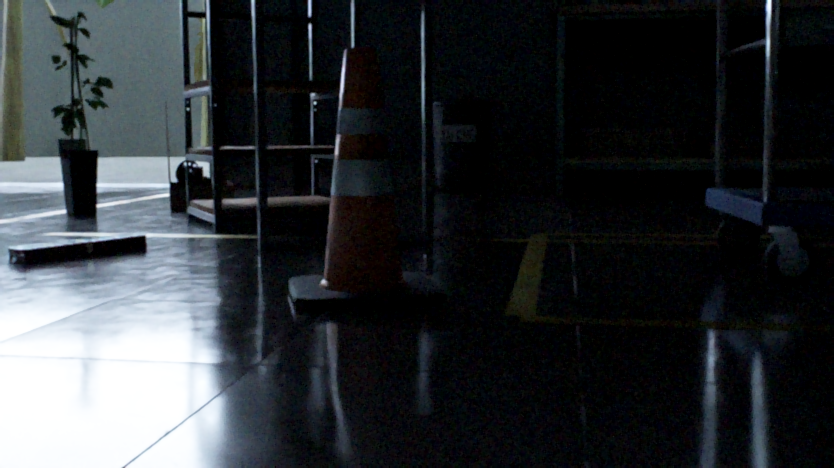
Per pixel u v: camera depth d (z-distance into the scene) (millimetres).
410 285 1689
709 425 949
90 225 3037
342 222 1635
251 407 1019
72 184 3388
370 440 908
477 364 1201
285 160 4962
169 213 3474
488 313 1536
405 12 4883
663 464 839
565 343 1317
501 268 2039
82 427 953
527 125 4842
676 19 4259
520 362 1210
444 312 1547
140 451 880
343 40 4956
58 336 1380
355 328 1424
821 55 4561
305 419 975
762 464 837
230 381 1127
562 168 4132
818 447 881
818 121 4598
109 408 1019
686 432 927
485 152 4535
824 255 2217
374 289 1625
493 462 846
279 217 3284
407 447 887
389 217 1652
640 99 4730
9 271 2033
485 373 1156
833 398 1041
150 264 2131
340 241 1637
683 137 4199
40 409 1016
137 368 1192
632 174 4777
